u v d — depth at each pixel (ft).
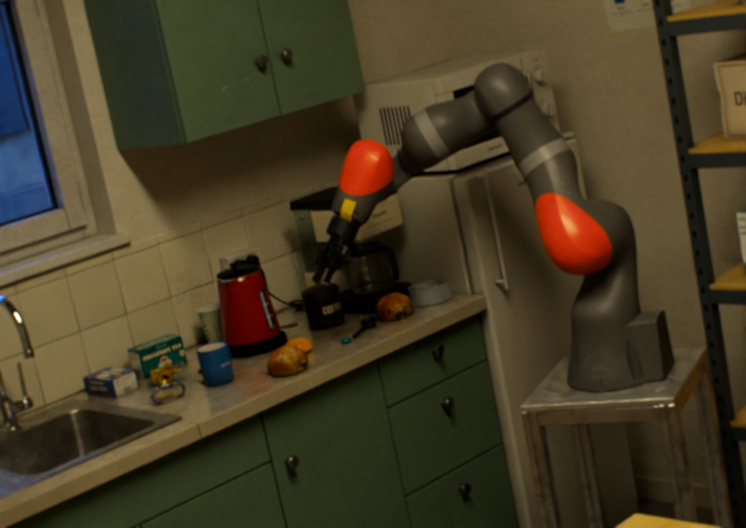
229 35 12.529
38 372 12.533
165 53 12.131
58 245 12.979
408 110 13.502
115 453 10.847
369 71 15.071
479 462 13.498
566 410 11.566
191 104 12.279
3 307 11.421
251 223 14.061
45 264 12.485
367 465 12.554
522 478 13.778
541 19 14.842
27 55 12.667
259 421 11.751
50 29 12.868
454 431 13.266
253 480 11.722
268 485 11.827
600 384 11.637
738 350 14.278
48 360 12.597
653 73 14.056
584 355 11.728
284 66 12.945
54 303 12.626
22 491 10.391
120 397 12.363
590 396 11.592
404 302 13.081
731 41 13.331
